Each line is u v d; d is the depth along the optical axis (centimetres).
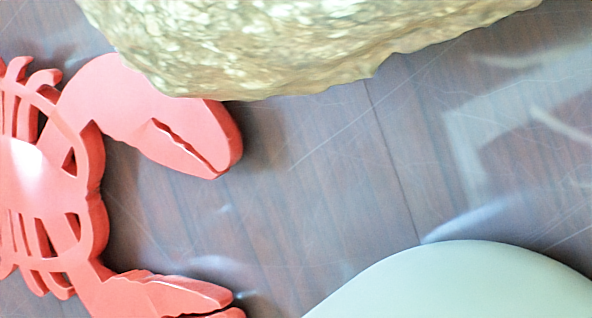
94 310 39.6
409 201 33.5
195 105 35.2
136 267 39.6
